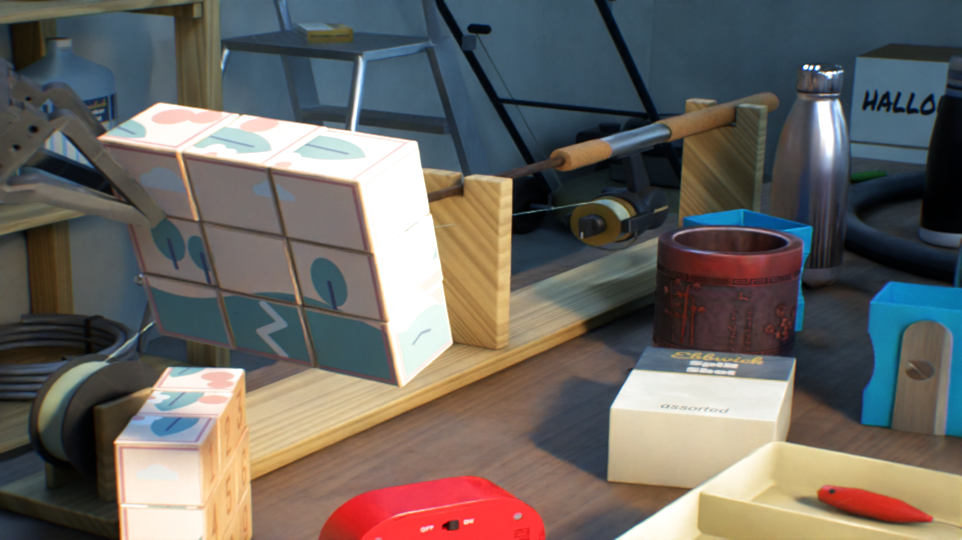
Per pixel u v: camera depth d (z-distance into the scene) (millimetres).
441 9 4019
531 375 1456
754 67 5093
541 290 1665
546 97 4809
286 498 1189
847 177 1706
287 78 3519
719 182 1856
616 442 1215
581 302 1626
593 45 4960
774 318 1426
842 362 1502
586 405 1384
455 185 1459
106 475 1135
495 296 1461
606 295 1650
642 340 1557
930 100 4437
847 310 1661
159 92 3565
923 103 4447
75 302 3493
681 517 963
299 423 1294
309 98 3573
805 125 1684
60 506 1135
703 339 1427
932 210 1905
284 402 1340
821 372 1474
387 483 1218
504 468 1249
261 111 3839
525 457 1270
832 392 1423
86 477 1184
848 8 4904
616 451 1217
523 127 4743
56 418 1121
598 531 1141
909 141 4491
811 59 5000
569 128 4946
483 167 3476
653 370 1289
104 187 860
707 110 1795
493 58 4552
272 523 1147
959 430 1323
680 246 1425
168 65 3571
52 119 774
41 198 786
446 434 1315
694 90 5209
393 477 1229
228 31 3698
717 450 1201
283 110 3900
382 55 3190
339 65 4031
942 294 1362
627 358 1505
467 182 1443
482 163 3471
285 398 1349
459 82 3368
